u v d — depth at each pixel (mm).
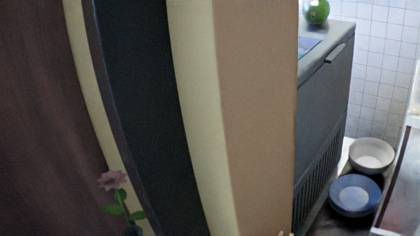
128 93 185
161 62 209
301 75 450
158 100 212
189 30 200
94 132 392
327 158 715
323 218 554
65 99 341
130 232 376
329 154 726
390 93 1850
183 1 194
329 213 566
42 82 305
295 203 558
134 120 193
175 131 233
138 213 376
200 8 188
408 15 1633
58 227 333
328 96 605
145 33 191
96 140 396
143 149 203
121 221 446
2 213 273
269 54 260
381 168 617
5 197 273
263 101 266
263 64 254
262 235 327
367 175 651
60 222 335
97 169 399
